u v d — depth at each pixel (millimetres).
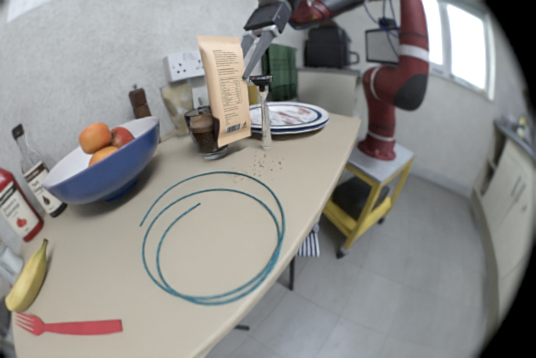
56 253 142
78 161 259
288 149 311
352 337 418
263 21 211
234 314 104
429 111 847
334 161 260
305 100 1048
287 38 807
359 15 833
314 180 227
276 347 474
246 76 232
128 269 139
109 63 295
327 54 839
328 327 499
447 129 753
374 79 408
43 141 221
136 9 264
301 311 600
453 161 791
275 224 176
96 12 187
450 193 842
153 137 228
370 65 1074
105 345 64
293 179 235
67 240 167
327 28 730
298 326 541
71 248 155
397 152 603
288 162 274
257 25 223
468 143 585
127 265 143
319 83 916
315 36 808
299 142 331
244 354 461
